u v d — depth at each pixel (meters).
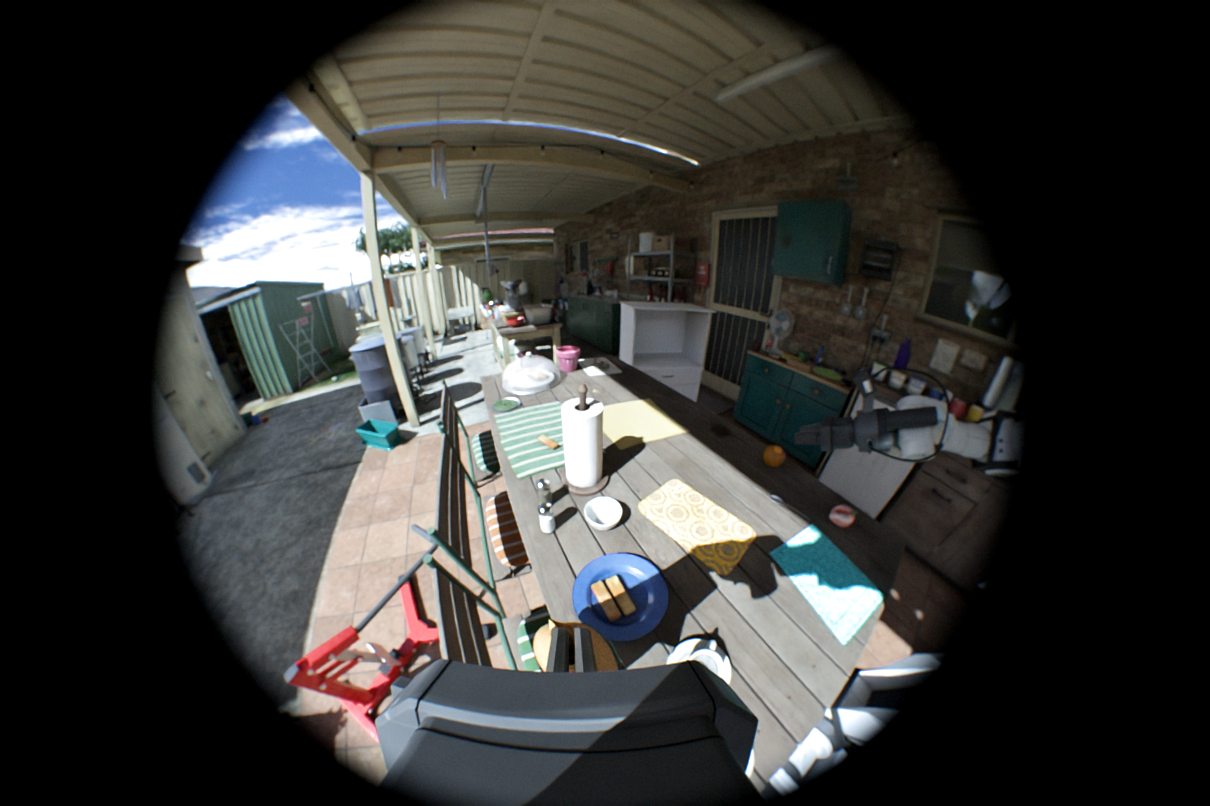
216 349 2.591
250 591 0.626
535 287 7.079
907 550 0.851
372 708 0.446
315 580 0.849
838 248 1.197
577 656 0.084
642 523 0.604
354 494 1.469
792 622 0.331
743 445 0.867
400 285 5.427
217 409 1.532
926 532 0.730
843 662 0.230
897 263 0.984
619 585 0.445
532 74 0.864
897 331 1.117
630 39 0.618
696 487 0.703
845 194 1.120
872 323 1.277
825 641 0.276
